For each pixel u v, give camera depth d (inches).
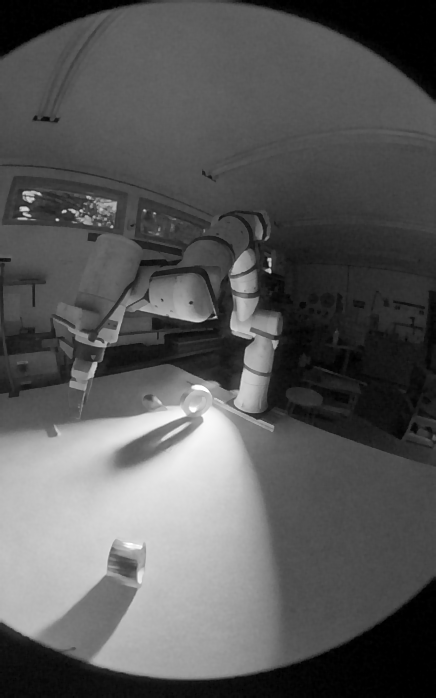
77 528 10.83
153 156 50.84
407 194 31.84
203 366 99.57
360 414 75.93
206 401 32.06
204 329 110.65
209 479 19.24
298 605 3.94
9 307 47.23
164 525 13.14
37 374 37.92
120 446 23.34
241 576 7.97
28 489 12.86
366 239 86.82
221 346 106.52
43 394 32.48
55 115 20.85
